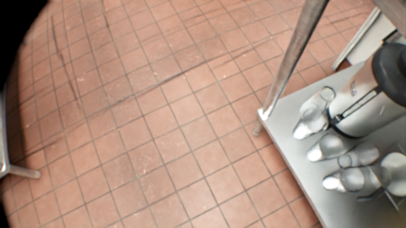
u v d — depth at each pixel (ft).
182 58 3.869
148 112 3.570
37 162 3.304
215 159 3.370
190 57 3.877
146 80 3.737
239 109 3.608
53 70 3.805
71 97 3.639
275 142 2.621
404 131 2.640
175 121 3.533
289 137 2.589
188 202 3.188
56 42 4.004
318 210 2.361
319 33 4.096
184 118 3.549
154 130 3.485
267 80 3.767
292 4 4.305
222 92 3.689
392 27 2.426
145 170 3.307
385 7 0.611
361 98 1.889
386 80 1.603
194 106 3.611
